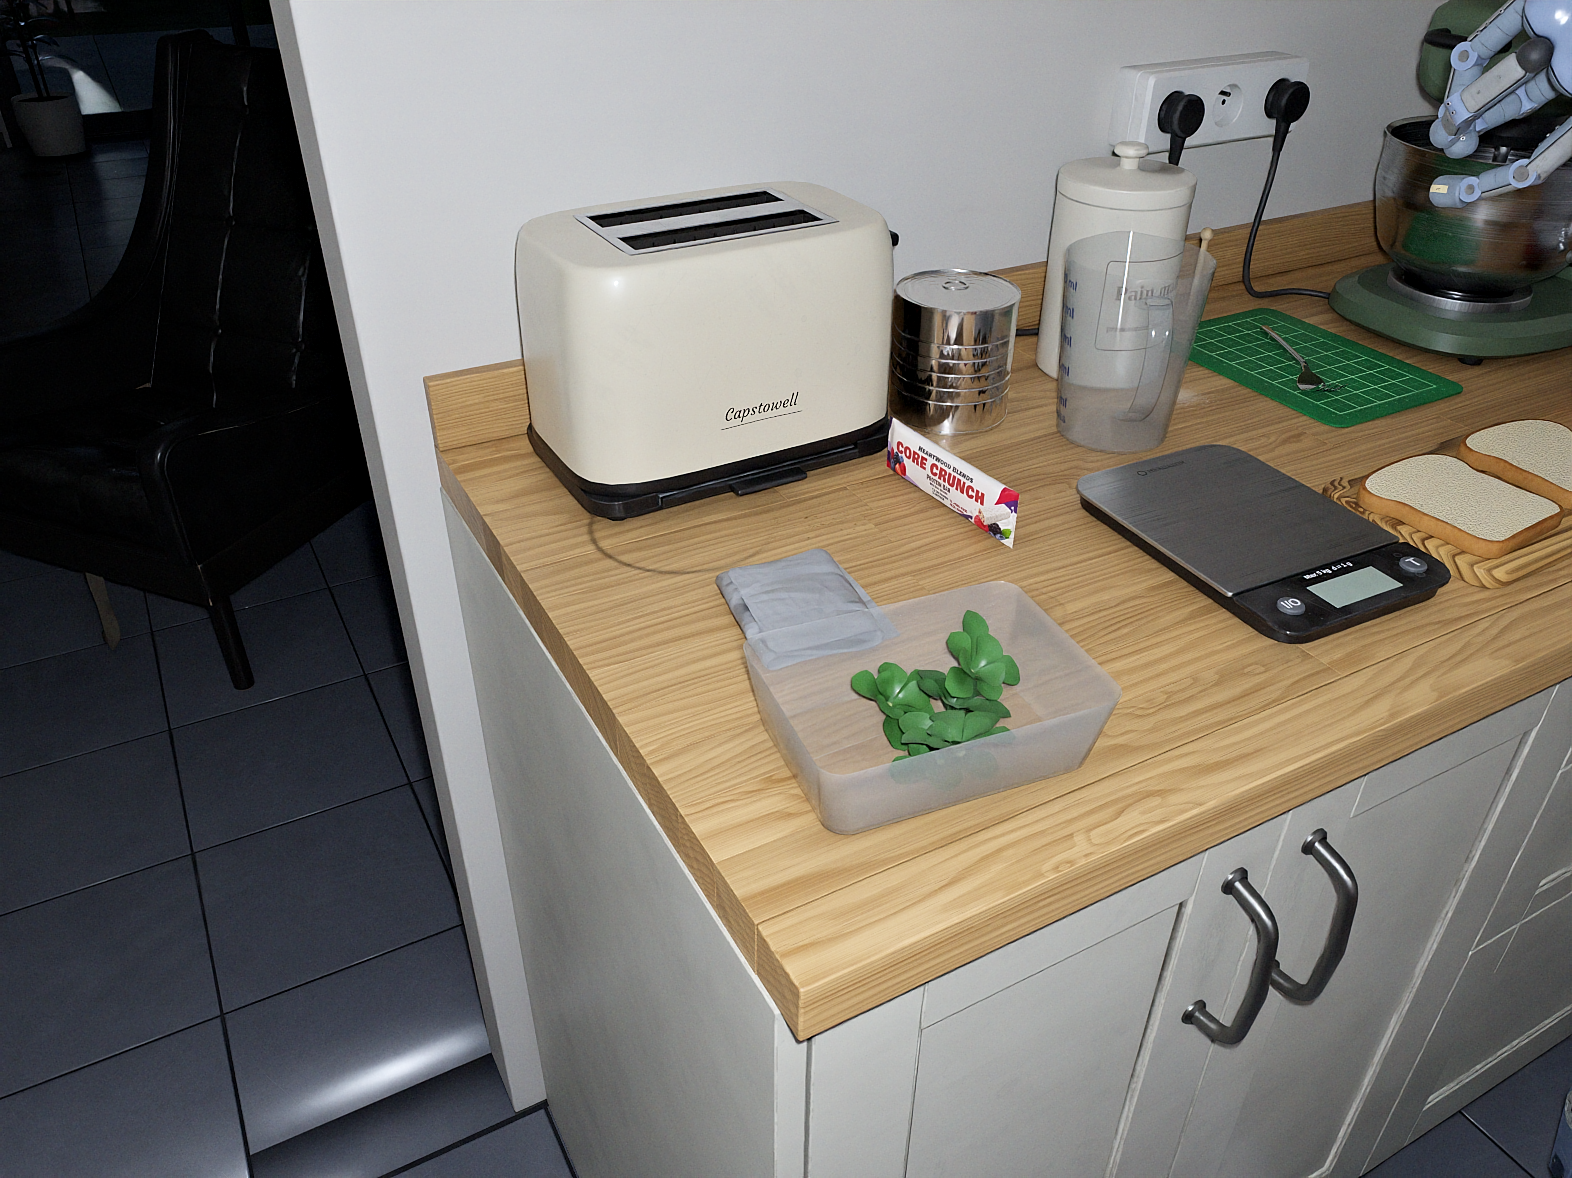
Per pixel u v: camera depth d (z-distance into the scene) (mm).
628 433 834
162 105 2486
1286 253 1347
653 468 855
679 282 796
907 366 988
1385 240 1172
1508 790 899
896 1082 658
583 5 870
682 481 870
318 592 2433
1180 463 917
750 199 931
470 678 1116
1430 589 775
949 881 587
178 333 2506
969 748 643
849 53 990
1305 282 1333
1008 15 1045
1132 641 757
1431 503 856
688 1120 797
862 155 1044
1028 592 803
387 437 960
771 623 737
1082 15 1082
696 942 659
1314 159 1323
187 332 2498
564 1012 1159
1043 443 991
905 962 563
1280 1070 978
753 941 574
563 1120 1390
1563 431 957
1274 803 670
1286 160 1302
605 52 894
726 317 822
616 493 858
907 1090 669
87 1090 1493
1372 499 866
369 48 816
